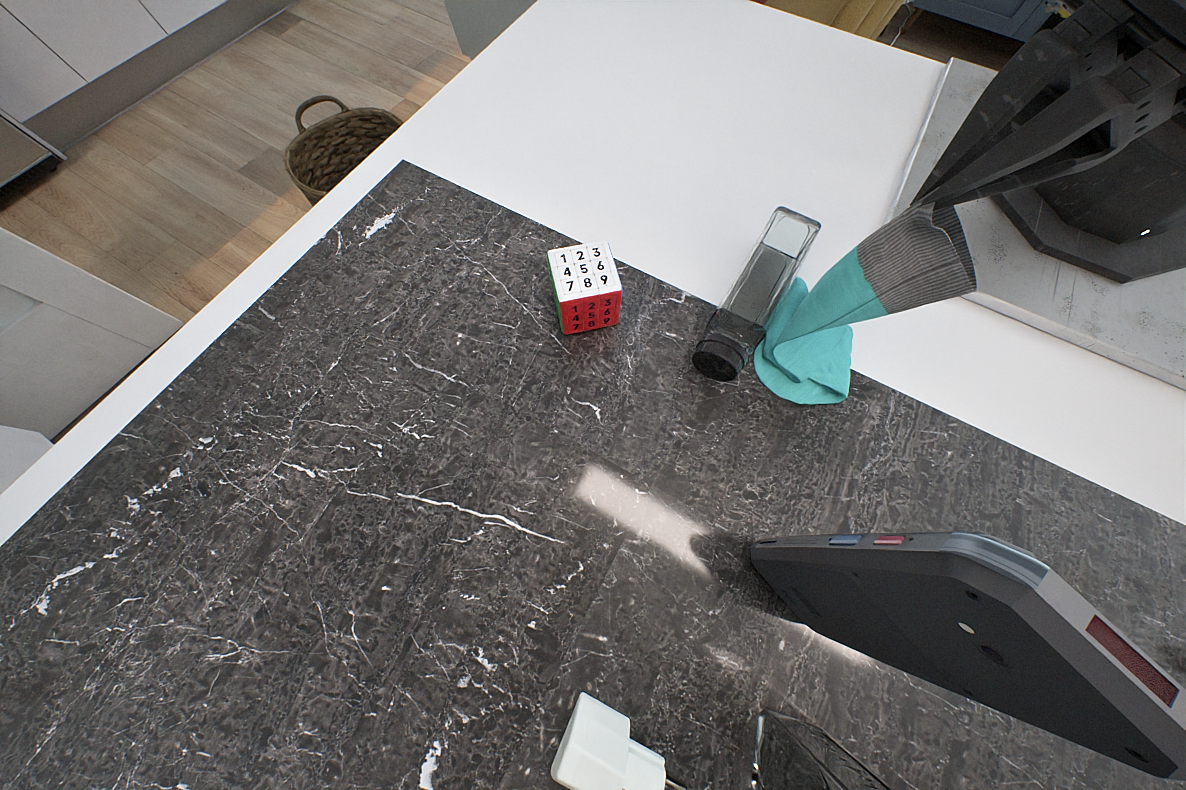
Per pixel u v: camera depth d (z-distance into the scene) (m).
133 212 1.558
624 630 0.280
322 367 0.348
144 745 0.253
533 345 0.359
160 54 1.762
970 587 0.122
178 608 0.281
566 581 0.290
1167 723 0.101
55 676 0.266
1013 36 1.816
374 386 0.343
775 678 0.271
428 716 0.261
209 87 1.824
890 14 1.178
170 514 0.303
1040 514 0.312
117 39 1.612
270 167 1.653
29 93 1.501
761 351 0.357
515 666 0.271
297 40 1.956
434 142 0.452
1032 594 0.111
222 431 0.327
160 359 0.352
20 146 1.481
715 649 0.276
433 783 0.249
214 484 0.312
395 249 0.395
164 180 1.620
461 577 0.290
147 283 1.443
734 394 0.345
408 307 0.371
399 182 0.427
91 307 1.147
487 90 0.485
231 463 0.318
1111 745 0.115
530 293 0.379
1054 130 0.176
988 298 0.373
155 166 1.646
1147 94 0.158
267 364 0.349
